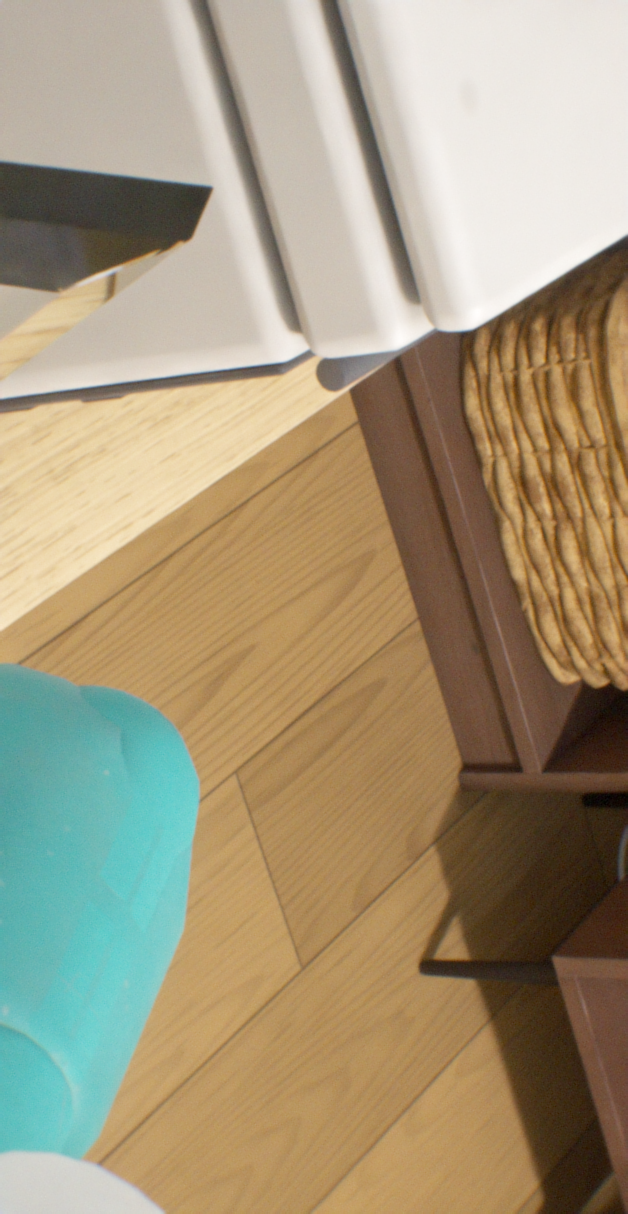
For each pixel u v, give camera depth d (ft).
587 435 6.863
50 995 0.439
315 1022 6.925
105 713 0.478
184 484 2.550
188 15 1.828
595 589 7.057
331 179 1.806
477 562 7.114
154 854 0.469
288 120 1.807
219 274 1.896
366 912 7.123
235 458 2.613
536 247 1.857
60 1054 0.438
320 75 1.781
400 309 1.833
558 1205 7.824
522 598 7.240
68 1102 0.438
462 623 7.288
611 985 6.938
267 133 1.821
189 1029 6.523
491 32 1.825
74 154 1.929
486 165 1.811
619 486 6.831
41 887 0.446
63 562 2.410
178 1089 6.479
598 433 6.822
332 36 1.781
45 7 1.889
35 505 2.384
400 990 7.231
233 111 1.853
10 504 2.359
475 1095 7.498
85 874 0.454
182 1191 6.472
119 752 0.472
